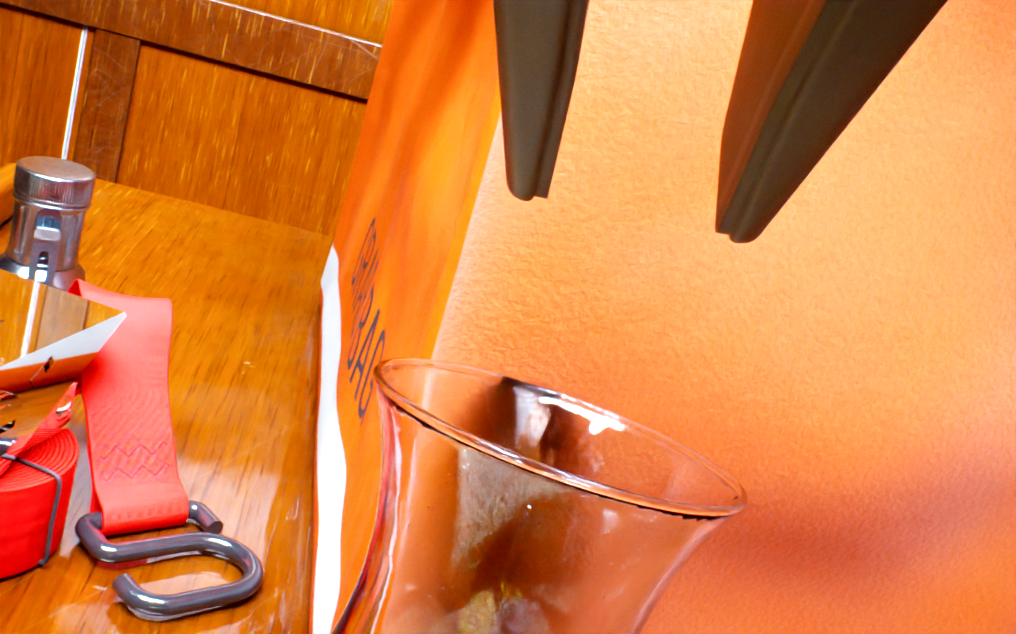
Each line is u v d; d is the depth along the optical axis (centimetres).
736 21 20.6
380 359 32.1
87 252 50.5
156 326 33.6
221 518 34.1
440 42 38.0
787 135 7.8
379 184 43.9
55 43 88.8
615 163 20.9
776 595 25.4
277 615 30.5
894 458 23.8
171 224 56.9
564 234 21.2
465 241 21.6
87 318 30.3
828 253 22.4
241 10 88.3
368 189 45.5
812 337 22.8
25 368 27.3
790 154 8.0
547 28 7.4
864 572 25.3
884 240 22.6
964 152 22.5
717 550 24.5
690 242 21.7
